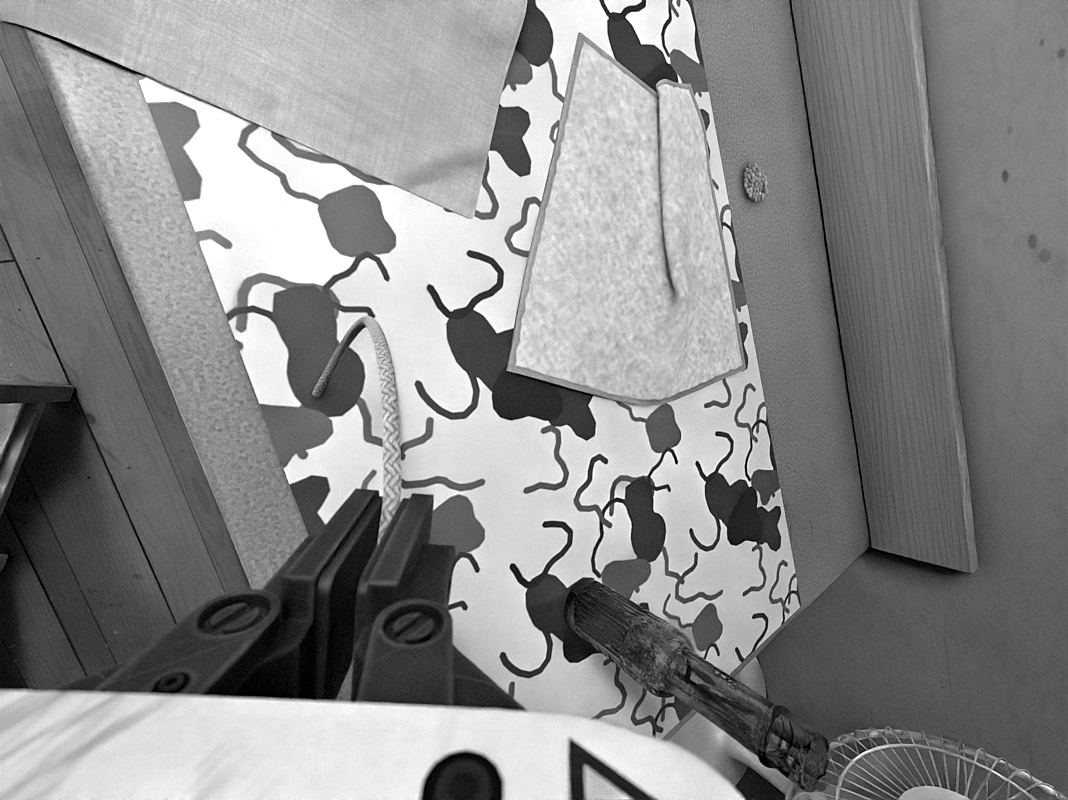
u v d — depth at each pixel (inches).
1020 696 19.09
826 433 19.62
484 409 11.39
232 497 8.79
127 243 7.96
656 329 14.03
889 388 18.96
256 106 8.81
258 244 8.90
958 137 15.59
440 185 10.68
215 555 36.94
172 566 35.55
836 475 20.08
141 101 8.03
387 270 10.14
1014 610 18.35
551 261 12.22
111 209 7.84
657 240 14.18
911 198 16.51
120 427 33.88
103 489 33.45
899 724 24.08
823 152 18.36
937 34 15.26
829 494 19.81
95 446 33.20
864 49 16.33
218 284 8.58
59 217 32.08
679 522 14.99
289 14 9.05
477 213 11.22
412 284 10.43
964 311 16.84
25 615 31.49
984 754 17.90
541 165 12.13
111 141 7.83
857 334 19.35
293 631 2.89
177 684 2.16
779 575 17.90
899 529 20.33
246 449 8.89
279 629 2.78
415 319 10.48
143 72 7.95
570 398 12.71
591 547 13.15
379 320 10.07
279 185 9.06
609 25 13.23
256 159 8.86
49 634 32.10
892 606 22.47
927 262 16.68
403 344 10.35
